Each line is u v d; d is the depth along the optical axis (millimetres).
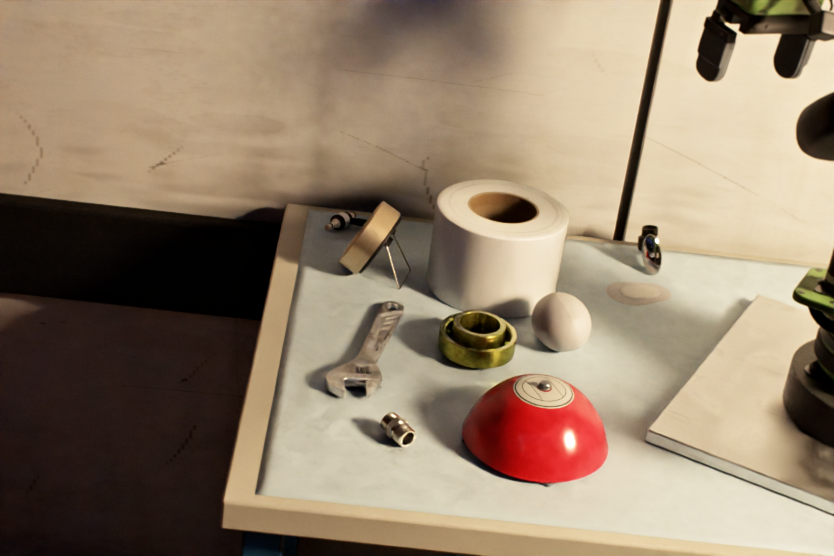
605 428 1682
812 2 1569
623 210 2082
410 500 1536
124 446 2271
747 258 2061
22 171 2063
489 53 1968
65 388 2225
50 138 2039
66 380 2219
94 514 2332
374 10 1945
